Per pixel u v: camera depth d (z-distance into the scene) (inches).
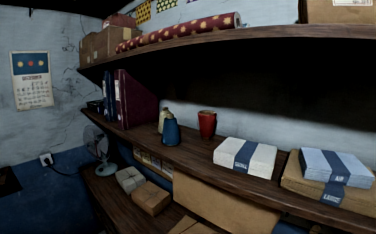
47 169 34.20
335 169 8.65
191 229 25.15
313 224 15.48
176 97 27.99
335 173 8.48
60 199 37.17
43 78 31.39
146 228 24.86
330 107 13.39
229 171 14.05
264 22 16.26
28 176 29.75
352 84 11.49
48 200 34.05
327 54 10.08
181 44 12.81
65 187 38.66
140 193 30.91
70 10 32.52
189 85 25.62
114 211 28.06
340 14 6.12
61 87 35.88
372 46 5.61
